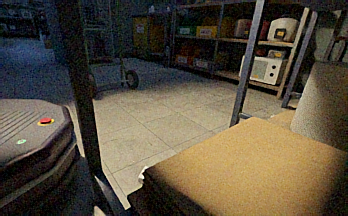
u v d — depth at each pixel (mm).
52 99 1460
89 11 2856
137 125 1147
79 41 402
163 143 978
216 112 1423
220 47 2746
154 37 3516
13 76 2014
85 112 469
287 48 2050
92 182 563
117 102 1488
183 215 323
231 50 2611
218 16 2656
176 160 453
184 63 2846
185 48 3042
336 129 613
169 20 2969
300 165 466
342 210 347
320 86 633
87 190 665
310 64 1916
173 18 2786
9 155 444
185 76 2568
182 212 325
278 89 1814
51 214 572
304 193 380
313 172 444
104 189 482
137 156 863
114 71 2581
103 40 2988
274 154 503
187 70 3005
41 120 597
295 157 496
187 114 1353
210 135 1088
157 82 2163
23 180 461
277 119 884
